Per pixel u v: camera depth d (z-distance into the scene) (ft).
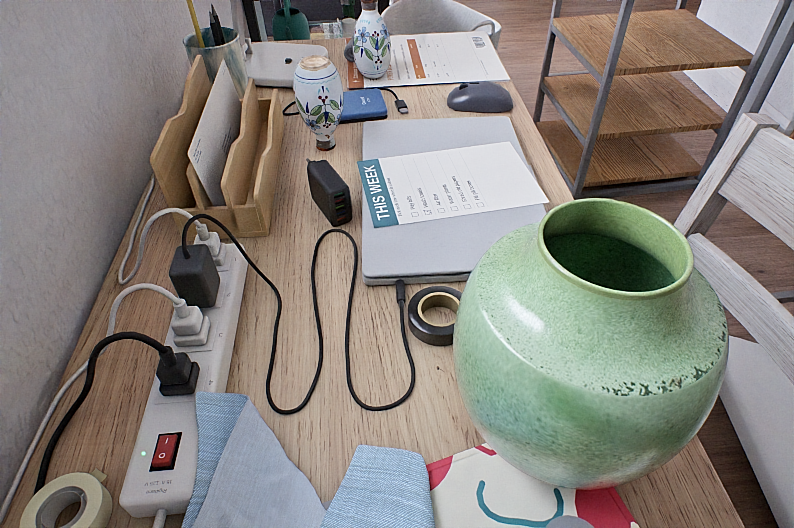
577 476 1.071
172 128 1.951
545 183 2.277
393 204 2.081
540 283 1.017
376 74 2.943
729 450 3.954
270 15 9.359
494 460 1.389
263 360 1.632
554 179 2.297
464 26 7.228
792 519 3.255
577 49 5.583
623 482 1.103
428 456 1.406
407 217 2.022
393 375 1.588
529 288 1.042
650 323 0.951
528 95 7.998
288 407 1.514
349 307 1.767
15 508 1.319
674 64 5.165
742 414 3.769
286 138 2.560
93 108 2.003
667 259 1.087
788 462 3.462
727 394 3.931
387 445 1.429
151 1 2.644
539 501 1.313
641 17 6.065
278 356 1.642
